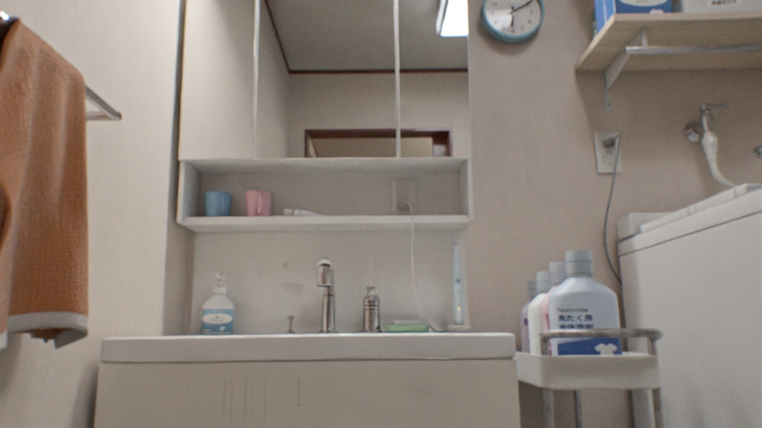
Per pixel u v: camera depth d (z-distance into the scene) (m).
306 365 1.001
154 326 1.310
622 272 1.468
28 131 0.667
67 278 0.738
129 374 0.999
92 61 1.034
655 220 1.337
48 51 0.745
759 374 0.953
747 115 1.612
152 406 0.989
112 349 1.004
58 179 0.768
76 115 0.809
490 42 1.657
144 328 1.254
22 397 0.820
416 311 1.503
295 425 0.982
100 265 1.056
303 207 1.554
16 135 0.648
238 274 1.524
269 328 1.496
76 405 0.966
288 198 1.559
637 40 1.425
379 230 1.542
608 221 1.557
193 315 1.504
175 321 1.447
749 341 0.976
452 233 1.543
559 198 1.569
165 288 1.380
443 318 1.500
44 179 0.740
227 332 1.418
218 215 1.465
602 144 1.586
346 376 0.997
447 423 0.982
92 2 1.036
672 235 1.222
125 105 1.169
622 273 1.468
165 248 1.381
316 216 1.436
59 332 0.810
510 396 0.990
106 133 1.085
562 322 1.070
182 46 1.524
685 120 1.610
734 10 1.402
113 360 1.003
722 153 1.592
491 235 1.550
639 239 1.373
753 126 1.606
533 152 1.594
